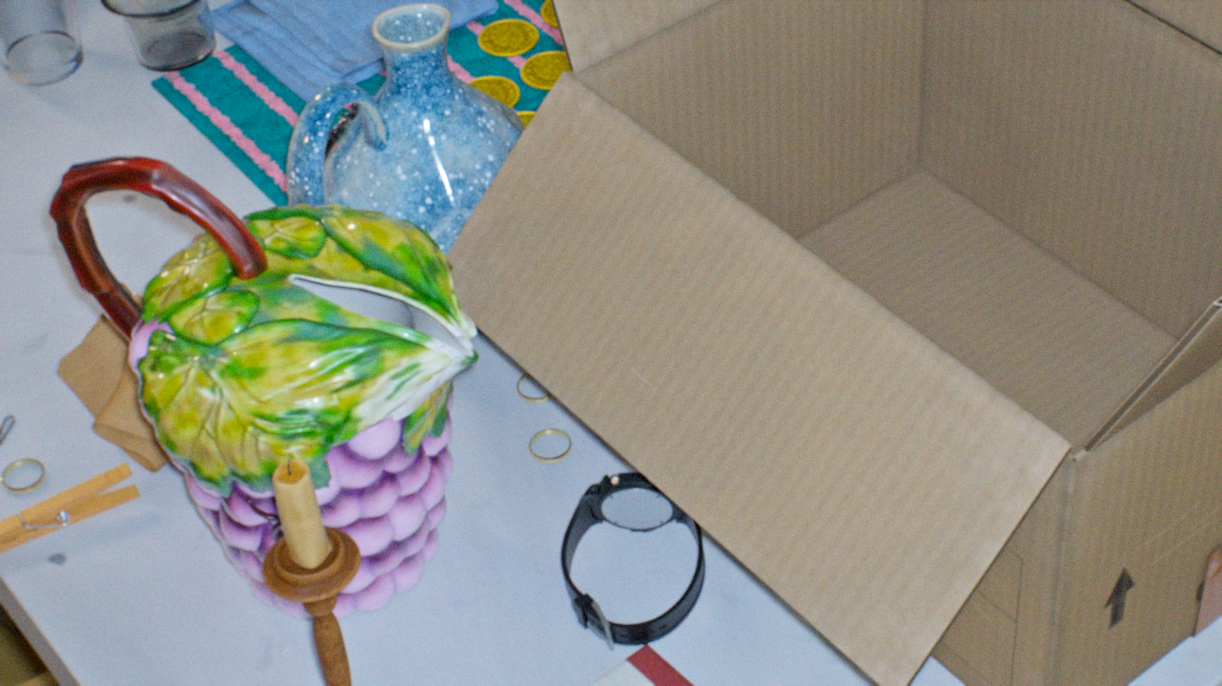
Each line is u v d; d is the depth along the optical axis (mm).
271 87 1380
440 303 973
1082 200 1194
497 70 1386
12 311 1236
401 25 1139
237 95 1374
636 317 996
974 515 878
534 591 1071
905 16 1217
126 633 1059
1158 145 1123
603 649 1043
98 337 1161
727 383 960
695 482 955
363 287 980
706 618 1055
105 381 1156
